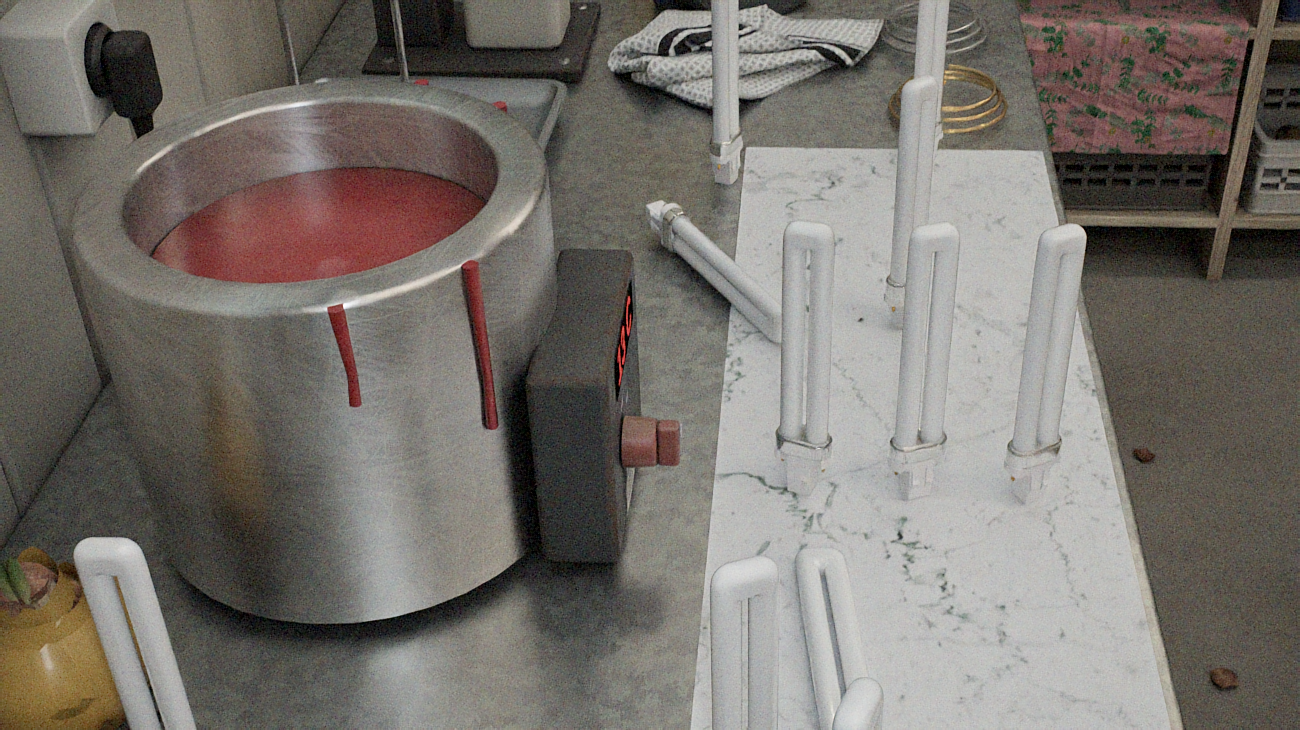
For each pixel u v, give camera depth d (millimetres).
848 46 1277
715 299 1011
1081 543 812
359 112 828
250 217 809
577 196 1125
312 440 702
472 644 771
